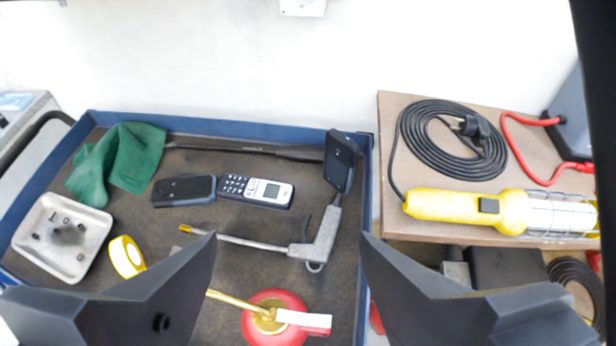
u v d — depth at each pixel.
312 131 0.534
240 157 0.547
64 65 0.541
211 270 0.107
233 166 0.531
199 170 0.523
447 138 0.415
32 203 0.438
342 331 0.337
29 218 0.400
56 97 0.638
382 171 0.369
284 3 0.359
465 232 0.304
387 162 0.379
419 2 0.366
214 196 0.471
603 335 0.634
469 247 0.651
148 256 0.399
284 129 0.540
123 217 0.444
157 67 0.527
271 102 0.566
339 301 0.365
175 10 0.424
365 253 0.114
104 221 0.422
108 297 0.056
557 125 0.403
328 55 0.465
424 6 0.369
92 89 0.598
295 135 0.549
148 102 0.612
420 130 0.418
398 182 0.356
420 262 1.119
